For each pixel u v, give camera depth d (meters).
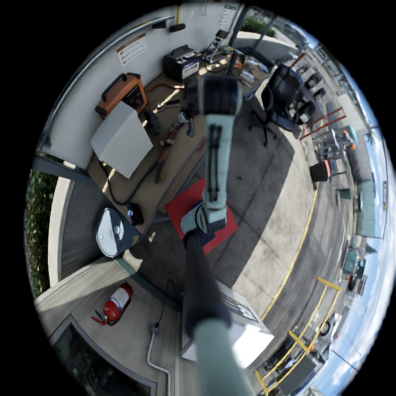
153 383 0.381
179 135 0.525
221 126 0.145
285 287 1.941
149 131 0.485
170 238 1.420
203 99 0.122
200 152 1.206
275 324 2.013
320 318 2.971
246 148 1.541
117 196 0.480
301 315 2.300
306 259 2.047
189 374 0.623
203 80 0.099
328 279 2.620
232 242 1.597
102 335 0.385
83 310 0.364
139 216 0.479
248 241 1.650
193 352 0.699
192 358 0.703
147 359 0.516
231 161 1.508
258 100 1.525
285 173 1.731
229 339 0.069
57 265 0.266
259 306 1.820
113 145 0.276
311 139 1.924
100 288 0.672
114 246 0.774
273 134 1.563
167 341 0.831
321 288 2.495
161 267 1.419
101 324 0.405
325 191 2.144
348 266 2.606
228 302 1.091
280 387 1.201
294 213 1.835
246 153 1.546
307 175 1.892
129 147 0.361
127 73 0.203
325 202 2.159
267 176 1.648
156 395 0.298
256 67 0.572
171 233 1.418
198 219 0.412
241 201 1.581
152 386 0.353
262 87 1.522
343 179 2.710
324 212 2.160
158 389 0.352
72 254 0.478
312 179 1.938
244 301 1.480
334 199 2.356
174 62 0.323
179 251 1.455
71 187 0.321
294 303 2.103
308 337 1.906
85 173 0.402
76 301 0.343
